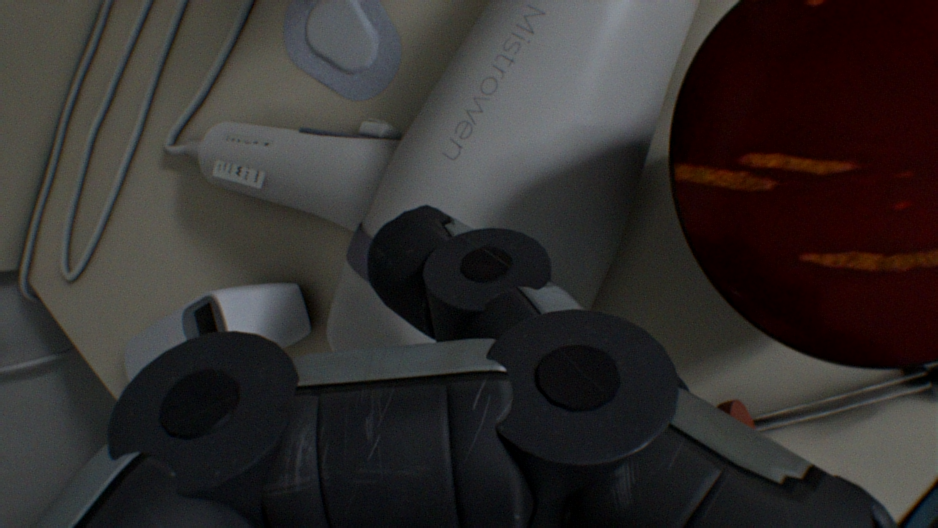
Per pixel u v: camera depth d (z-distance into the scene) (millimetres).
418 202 179
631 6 170
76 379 585
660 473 55
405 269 130
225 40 312
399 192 186
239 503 59
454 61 192
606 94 172
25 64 345
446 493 59
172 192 345
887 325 101
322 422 61
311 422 62
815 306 106
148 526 53
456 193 173
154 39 347
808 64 103
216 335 72
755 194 109
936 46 92
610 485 56
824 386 208
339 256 295
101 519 53
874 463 201
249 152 265
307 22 292
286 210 307
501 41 177
